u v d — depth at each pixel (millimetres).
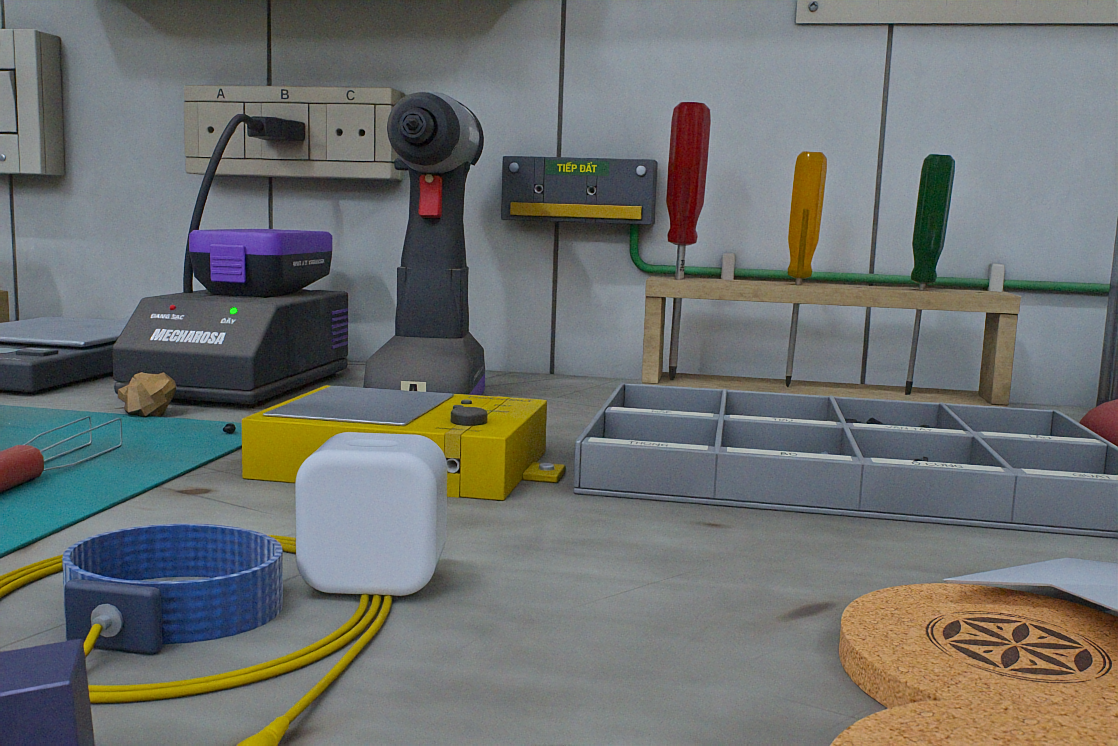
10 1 886
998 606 330
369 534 337
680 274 736
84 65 882
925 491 453
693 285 718
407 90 833
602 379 820
